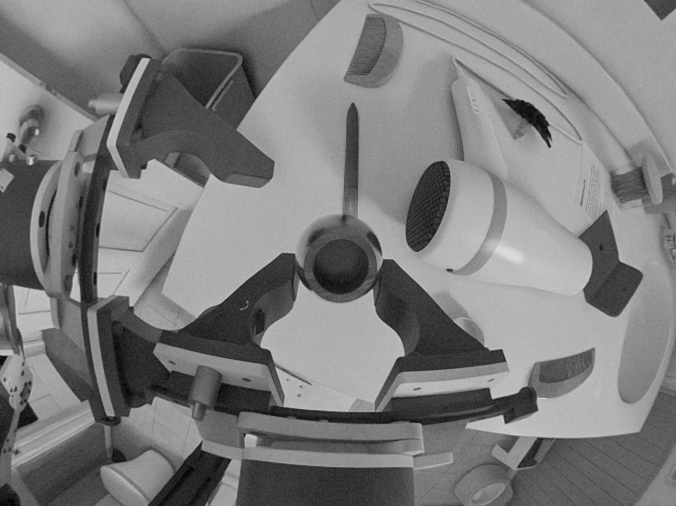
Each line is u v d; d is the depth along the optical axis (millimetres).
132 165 86
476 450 998
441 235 161
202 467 262
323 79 252
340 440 59
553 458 718
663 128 128
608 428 209
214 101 588
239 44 564
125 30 424
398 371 76
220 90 572
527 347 230
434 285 236
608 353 224
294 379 577
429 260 182
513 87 252
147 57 80
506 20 218
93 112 517
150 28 496
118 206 582
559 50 202
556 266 168
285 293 122
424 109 249
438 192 164
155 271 1038
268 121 249
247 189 244
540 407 223
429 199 176
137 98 68
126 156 76
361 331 234
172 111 85
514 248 157
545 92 253
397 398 80
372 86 246
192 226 242
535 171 243
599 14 91
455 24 261
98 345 59
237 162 106
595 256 227
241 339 91
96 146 72
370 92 250
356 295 100
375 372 231
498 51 252
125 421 1014
